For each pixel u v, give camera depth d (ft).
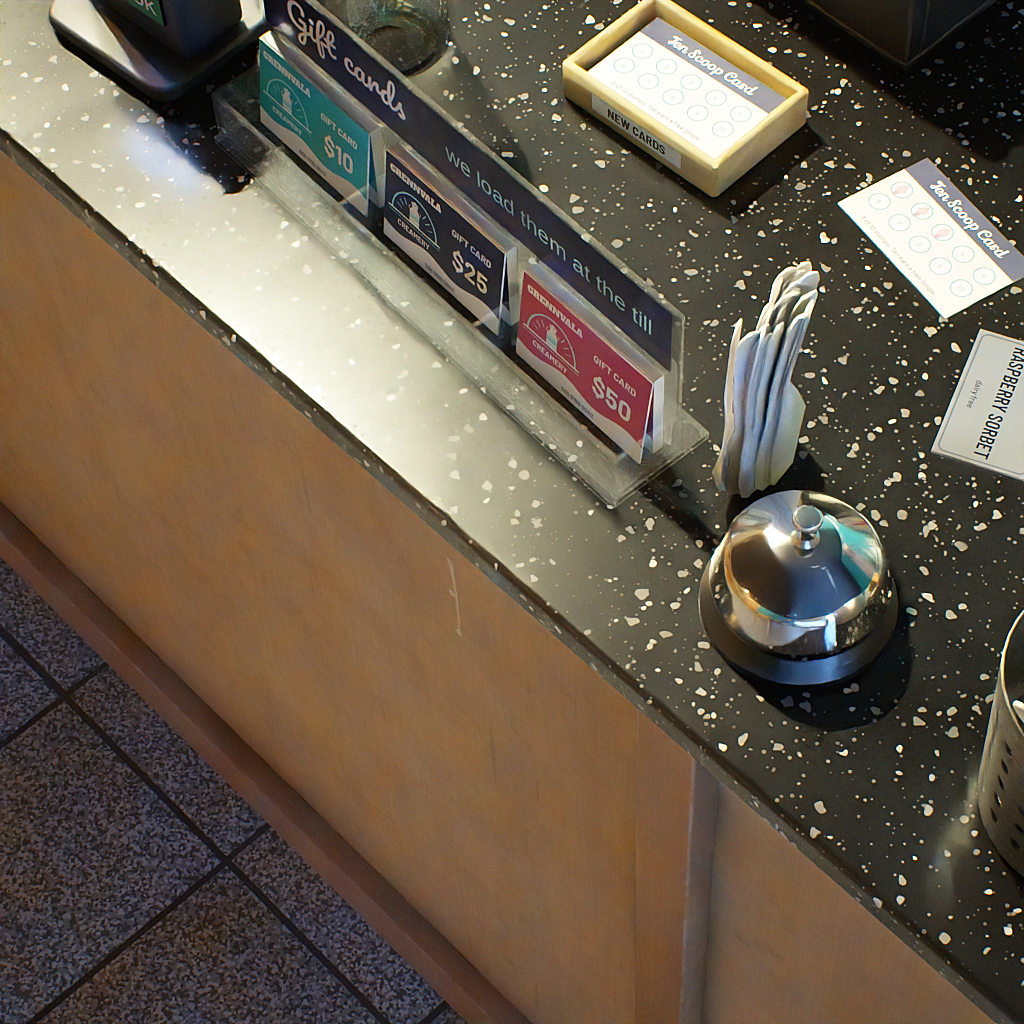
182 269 3.819
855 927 3.736
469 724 4.578
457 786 4.886
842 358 3.676
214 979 5.881
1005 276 3.751
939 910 3.161
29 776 6.213
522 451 3.598
